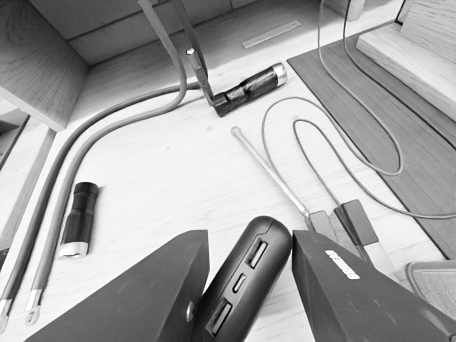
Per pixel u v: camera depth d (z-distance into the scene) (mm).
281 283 158
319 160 208
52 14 404
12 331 187
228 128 264
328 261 71
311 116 242
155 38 486
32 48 347
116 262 200
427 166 176
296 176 204
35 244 235
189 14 464
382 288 58
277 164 217
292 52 323
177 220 209
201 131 273
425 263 129
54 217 238
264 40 362
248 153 234
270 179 209
